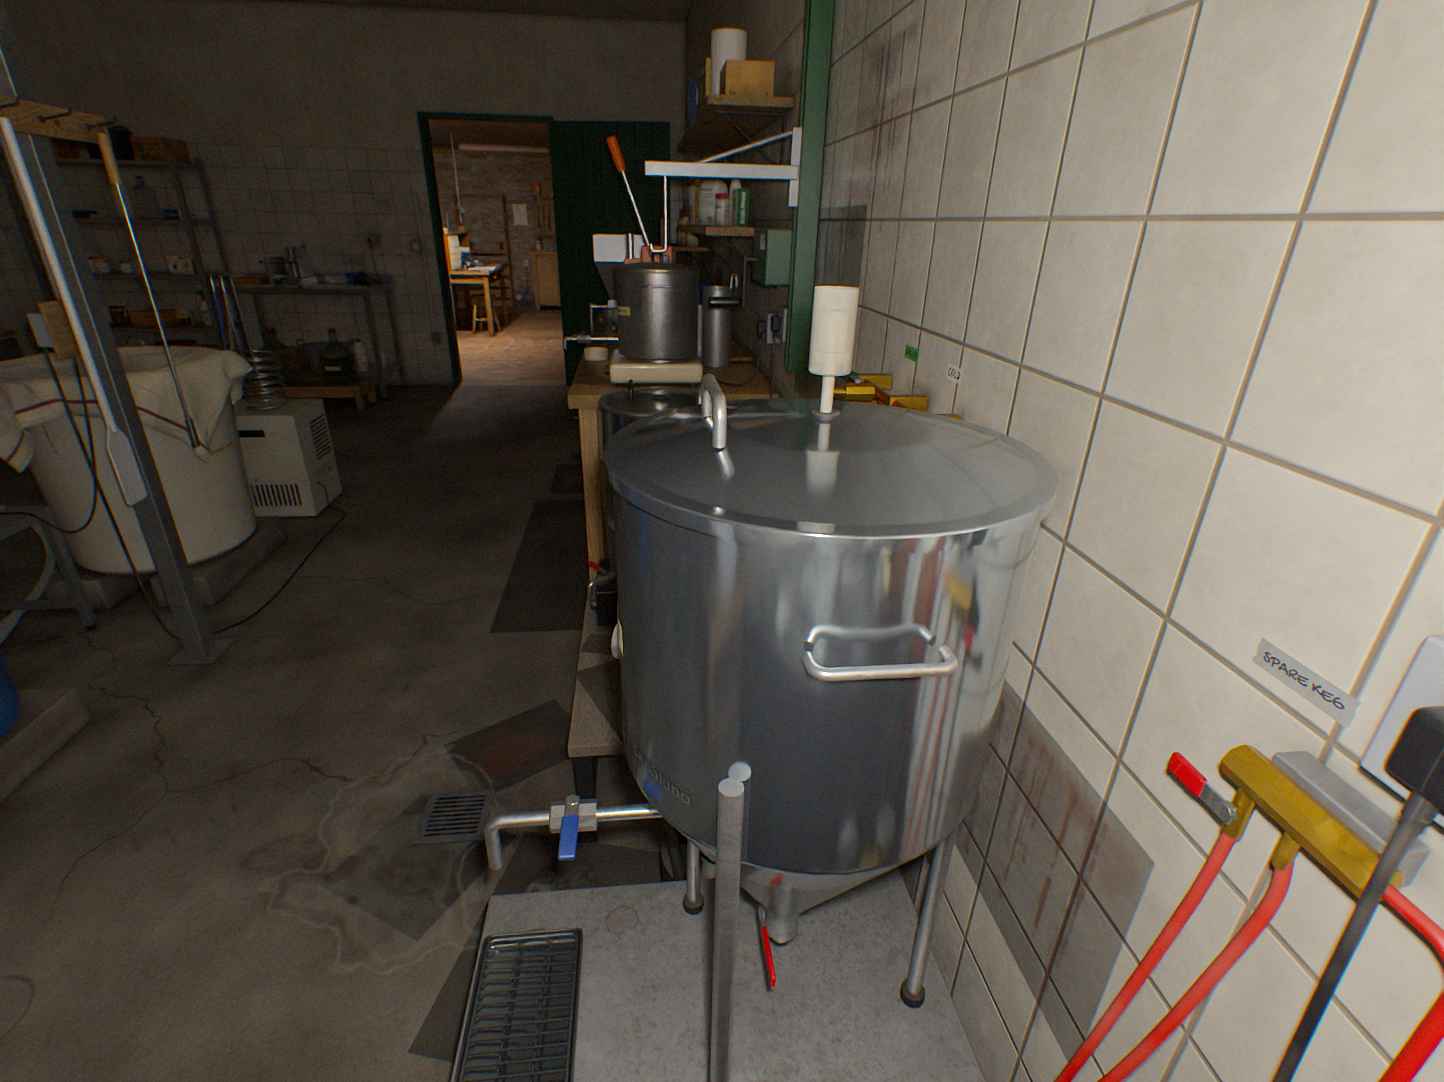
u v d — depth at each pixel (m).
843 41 1.395
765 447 0.496
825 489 0.449
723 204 2.313
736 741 0.493
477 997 0.851
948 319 0.959
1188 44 0.535
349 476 3.923
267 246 5.512
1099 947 0.670
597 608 1.892
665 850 1.237
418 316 5.843
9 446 2.296
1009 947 0.839
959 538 0.417
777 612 0.440
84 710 1.980
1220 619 0.520
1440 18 0.369
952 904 0.995
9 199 4.901
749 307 2.634
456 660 2.314
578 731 1.556
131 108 5.060
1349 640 0.425
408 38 5.064
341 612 2.579
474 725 2.020
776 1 2.031
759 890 0.641
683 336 2.096
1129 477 0.612
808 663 0.430
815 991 0.888
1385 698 0.405
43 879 1.527
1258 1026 0.496
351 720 2.029
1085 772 0.685
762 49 2.264
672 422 0.598
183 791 1.767
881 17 1.182
